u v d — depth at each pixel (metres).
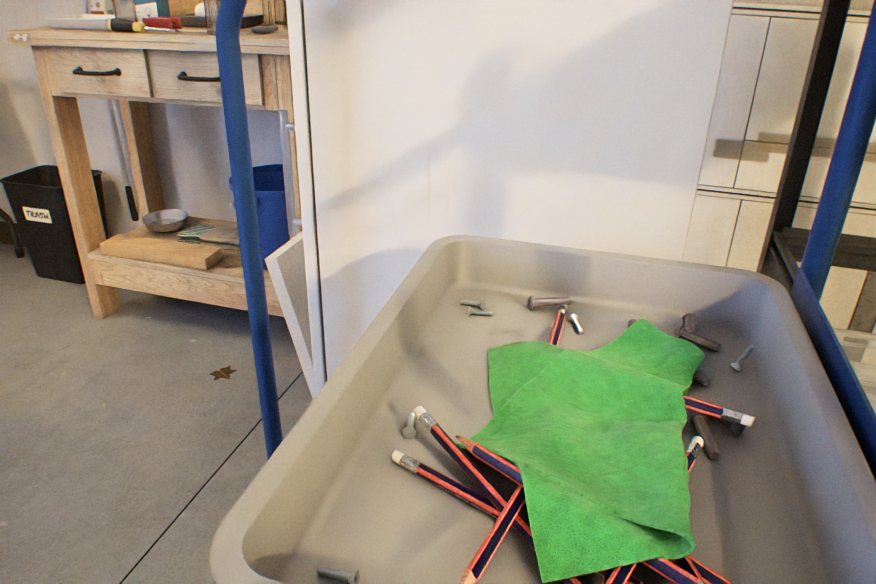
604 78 0.635
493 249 0.644
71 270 2.291
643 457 0.393
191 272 1.889
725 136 1.635
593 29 0.619
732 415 0.441
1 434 1.565
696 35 0.595
